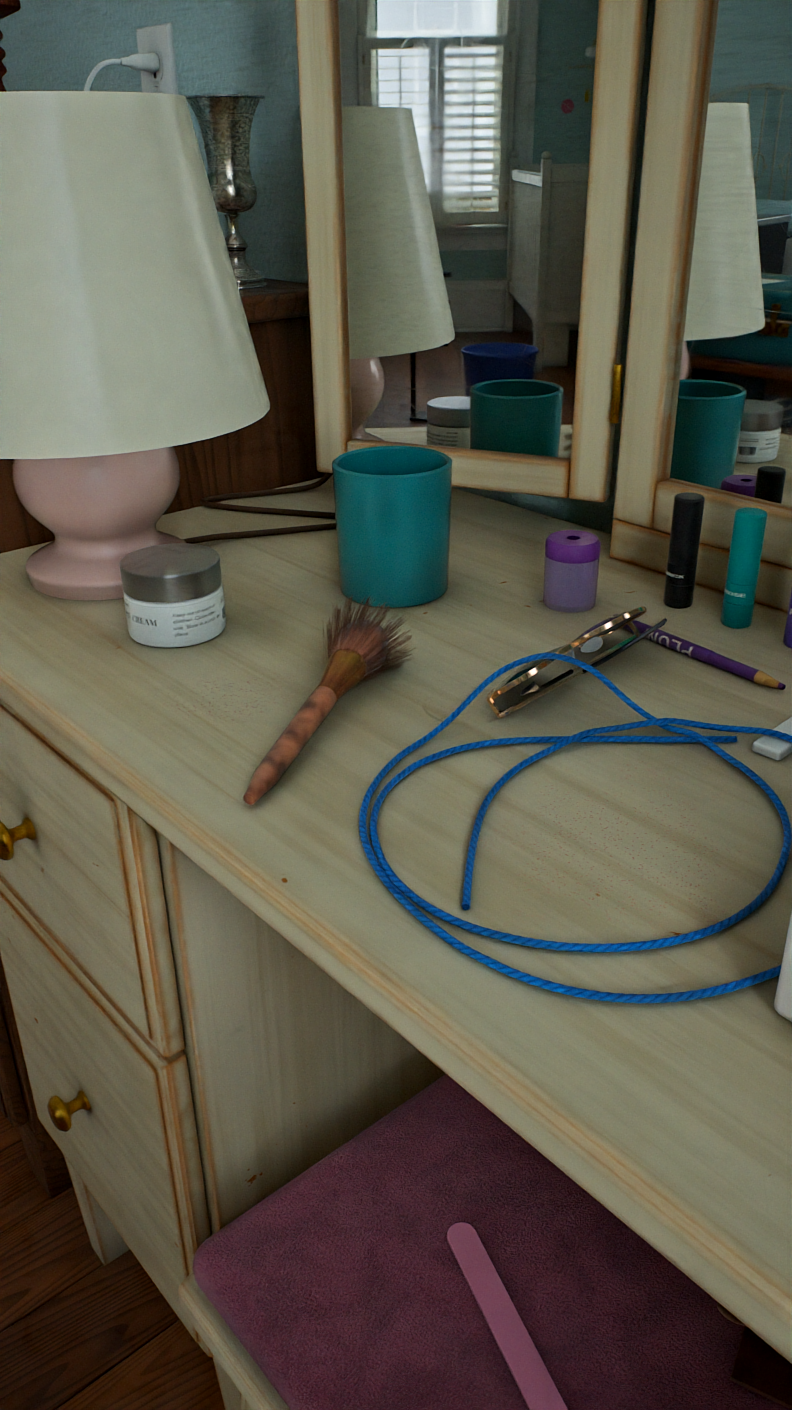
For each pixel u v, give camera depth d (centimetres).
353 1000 77.0
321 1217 66.3
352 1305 61.2
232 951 67.3
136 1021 69.1
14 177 59.4
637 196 77.9
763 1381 56.7
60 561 75.7
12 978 92.1
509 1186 68.1
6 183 59.5
